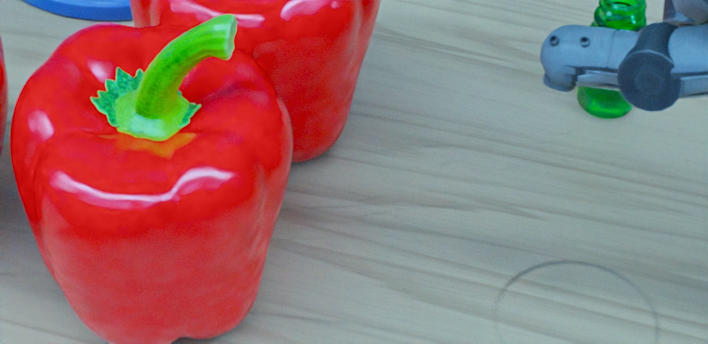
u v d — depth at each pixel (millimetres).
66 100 496
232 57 518
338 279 568
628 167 613
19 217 582
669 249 584
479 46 658
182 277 500
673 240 587
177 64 483
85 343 543
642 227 591
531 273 573
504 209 595
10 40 650
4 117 532
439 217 591
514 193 601
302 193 596
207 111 502
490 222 590
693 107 638
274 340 547
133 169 481
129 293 501
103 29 516
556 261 578
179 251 490
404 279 569
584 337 554
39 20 659
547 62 423
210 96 509
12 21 658
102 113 502
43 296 556
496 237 585
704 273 576
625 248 584
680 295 569
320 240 580
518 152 616
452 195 599
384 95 635
